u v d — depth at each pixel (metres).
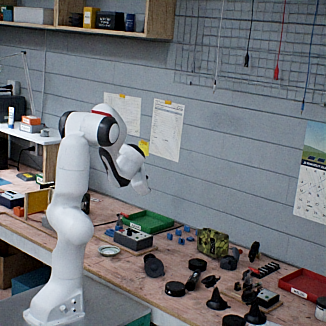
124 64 2.966
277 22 2.325
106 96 3.091
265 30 2.357
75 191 1.791
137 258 2.360
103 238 2.519
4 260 3.101
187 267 2.311
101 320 1.887
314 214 2.318
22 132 3.252
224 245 2.387
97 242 2.498
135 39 2.890
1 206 2.833
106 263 2.285
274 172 2.428
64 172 1.775
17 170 3.569
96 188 3.257
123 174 2.158
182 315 1.917
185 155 2.758
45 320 1.820
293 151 2.349
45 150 3.077
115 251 2.389
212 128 2.623
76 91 3.265
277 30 2.327
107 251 2.386
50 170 3.133
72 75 3.270
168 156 2.834
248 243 2.569
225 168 2.602
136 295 2.053
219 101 2.576
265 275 2.286
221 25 2.513
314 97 2.253
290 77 2.313
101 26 2.856
